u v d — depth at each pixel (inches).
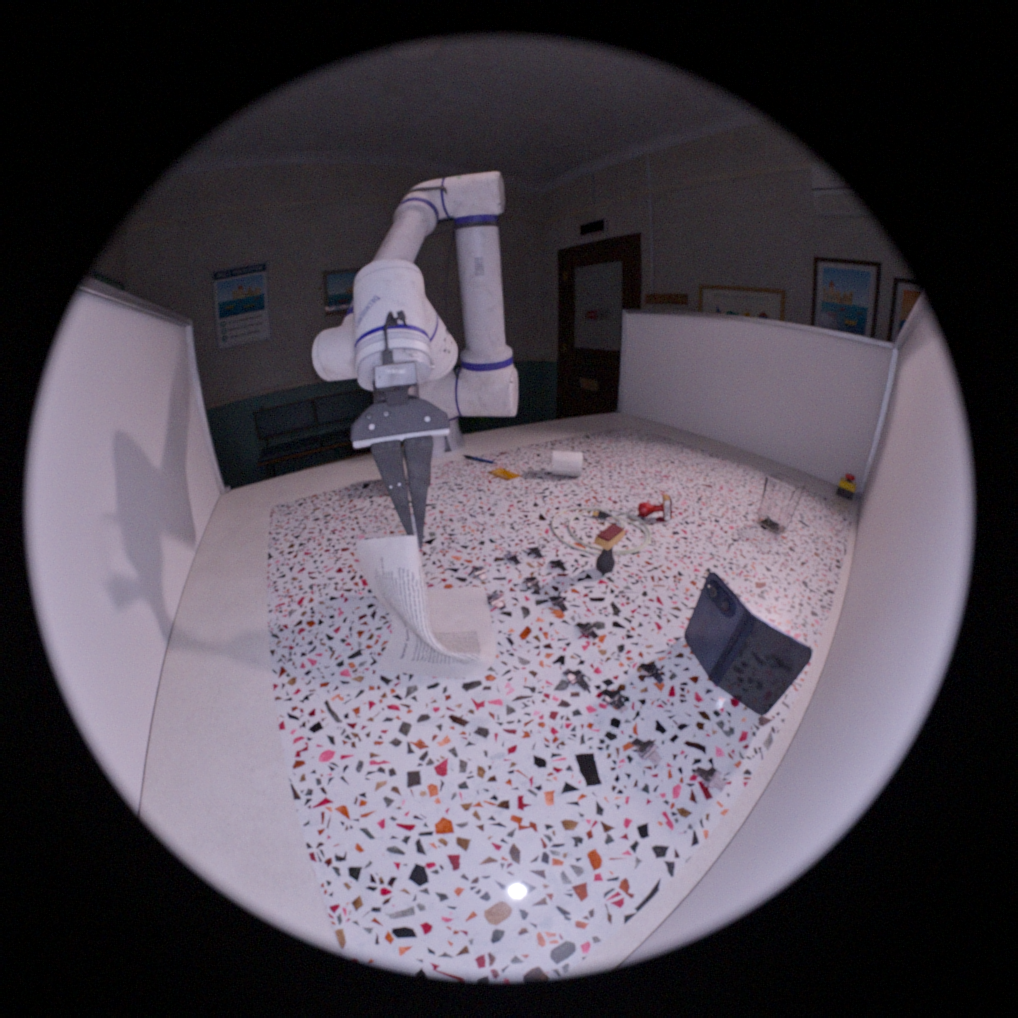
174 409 22.63
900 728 3.06
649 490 33.52
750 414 46.05
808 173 36.21
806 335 33.46
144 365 16.31
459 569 22.58
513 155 81.24
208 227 58.36
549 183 102.42
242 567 21.96
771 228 51.18
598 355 119.70
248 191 59.54
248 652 14.93
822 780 4.67
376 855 7.22
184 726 9.89
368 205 82.48
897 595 6.71
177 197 47.70
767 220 50.92
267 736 10.79
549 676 14.86
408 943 4.65
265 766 9.49
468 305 33.01
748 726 10.72
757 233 54.93
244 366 85.24
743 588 19.17
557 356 137.70
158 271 55.27
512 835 8.26
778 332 37.16
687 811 8.14
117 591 10.52
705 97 37.34
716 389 50.20
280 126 45.23
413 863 7.14
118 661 8.86
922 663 3.47
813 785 4.91
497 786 10.05
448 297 113.10
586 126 60.46
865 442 30.17
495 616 18.64
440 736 12.03
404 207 23.74
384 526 27.74
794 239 47.78
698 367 51.81
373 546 15.70
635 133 59.89
